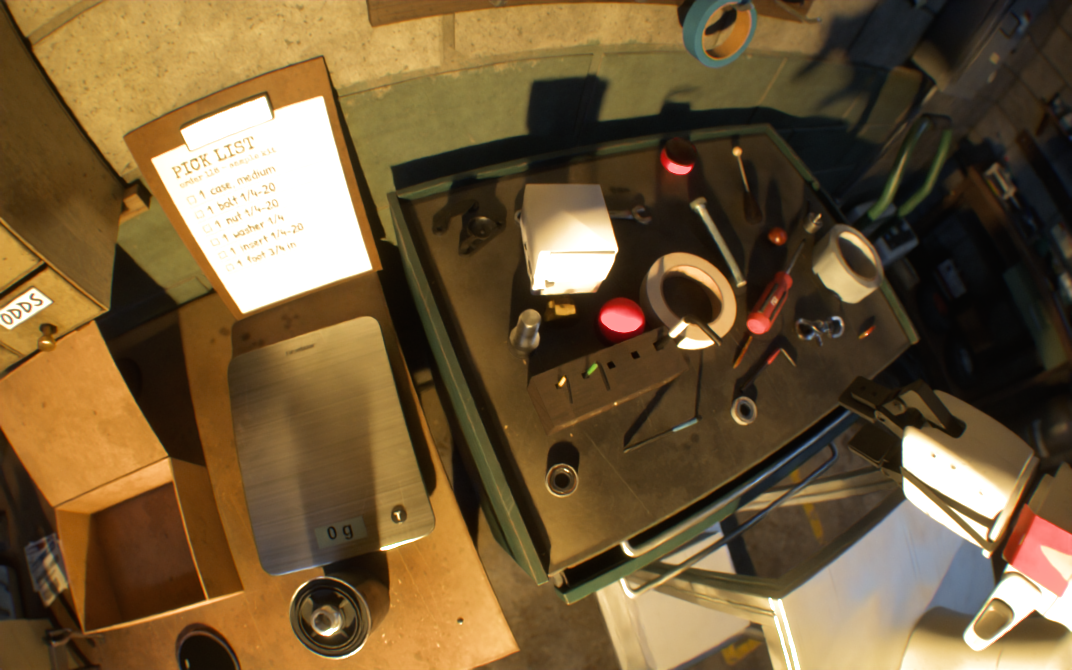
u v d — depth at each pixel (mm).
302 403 491
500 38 415
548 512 384
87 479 353
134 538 414
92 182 283
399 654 413
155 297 519
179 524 434
